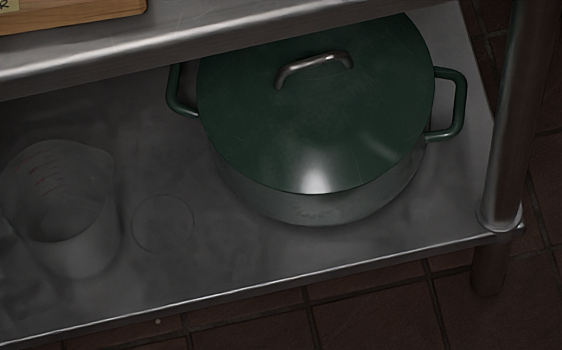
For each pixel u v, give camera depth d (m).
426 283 1.950
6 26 1.078
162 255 1.726
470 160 1.744
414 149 1.640
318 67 1.636
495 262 1.817
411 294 1.945
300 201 1.630
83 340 1.952
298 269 1.709
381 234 1.718
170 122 1.788
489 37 2.077
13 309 1.714
